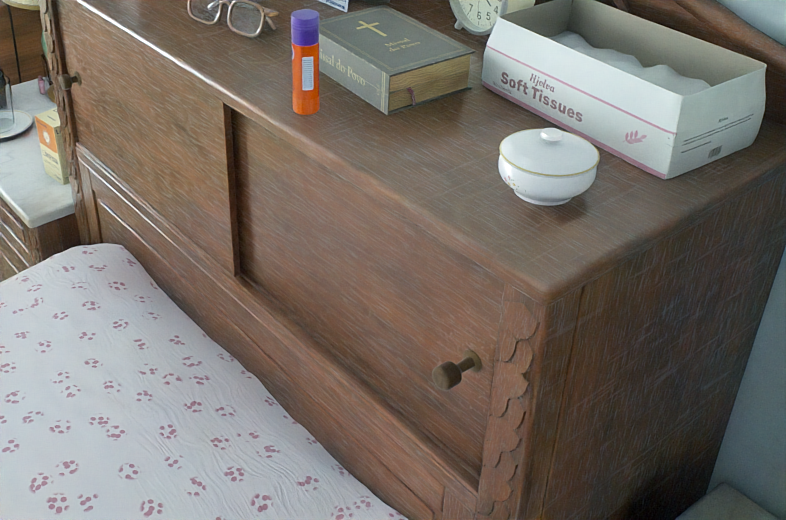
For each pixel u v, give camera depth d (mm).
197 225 1177
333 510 968
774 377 984
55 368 1125
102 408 1060
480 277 774
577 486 863
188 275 1241
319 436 1080
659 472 980
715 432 1032
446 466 879
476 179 790
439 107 906
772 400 996
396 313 897
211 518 941
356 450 1016
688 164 785
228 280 1142
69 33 1316
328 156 837
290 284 1057
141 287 1312
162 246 1283
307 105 893
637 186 774
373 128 873
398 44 935
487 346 798
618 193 766
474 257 715
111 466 984
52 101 1887
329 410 1045
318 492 984
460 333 824
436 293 833
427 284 839
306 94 887
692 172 791
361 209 886
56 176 1621
